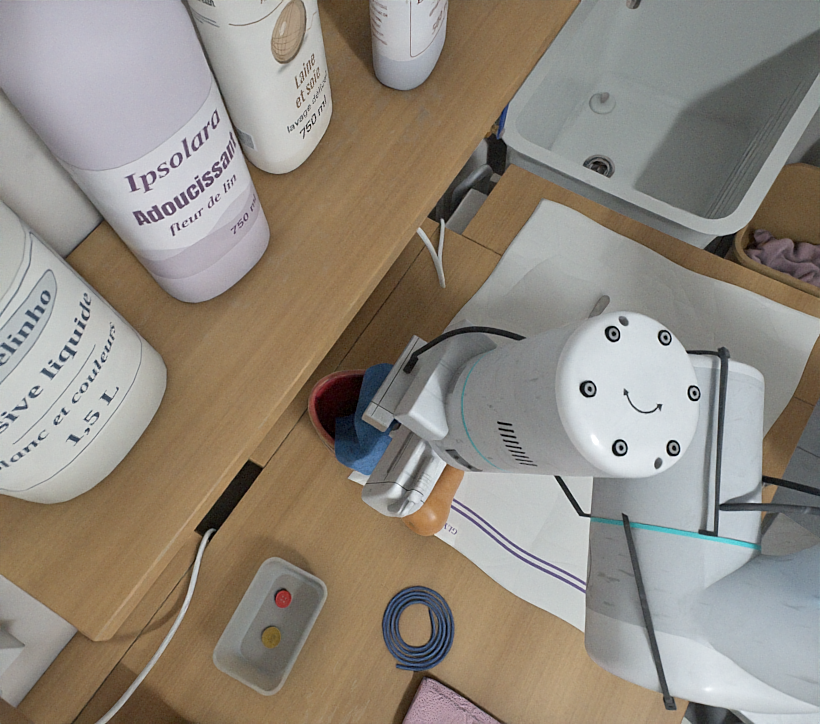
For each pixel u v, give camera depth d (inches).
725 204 46.76
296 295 17.52
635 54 58.19
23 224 10.94
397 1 17.27
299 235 18.24
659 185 56.42
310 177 18.98
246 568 32.28
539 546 32.42
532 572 31.95
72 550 15.09
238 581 32.06
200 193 14.14
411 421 17.95
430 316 37.45
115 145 11.88
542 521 32.88
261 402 16.36
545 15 21.07
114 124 11.54
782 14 50.43
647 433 13.34
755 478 15.39
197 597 31.84
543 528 32.75
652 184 56.48
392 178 18.93
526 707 29.90
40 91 10.75
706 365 15.48
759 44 52.67
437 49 19.84
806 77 49.52
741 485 15.07
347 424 28.25
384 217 18.44
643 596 14.71
